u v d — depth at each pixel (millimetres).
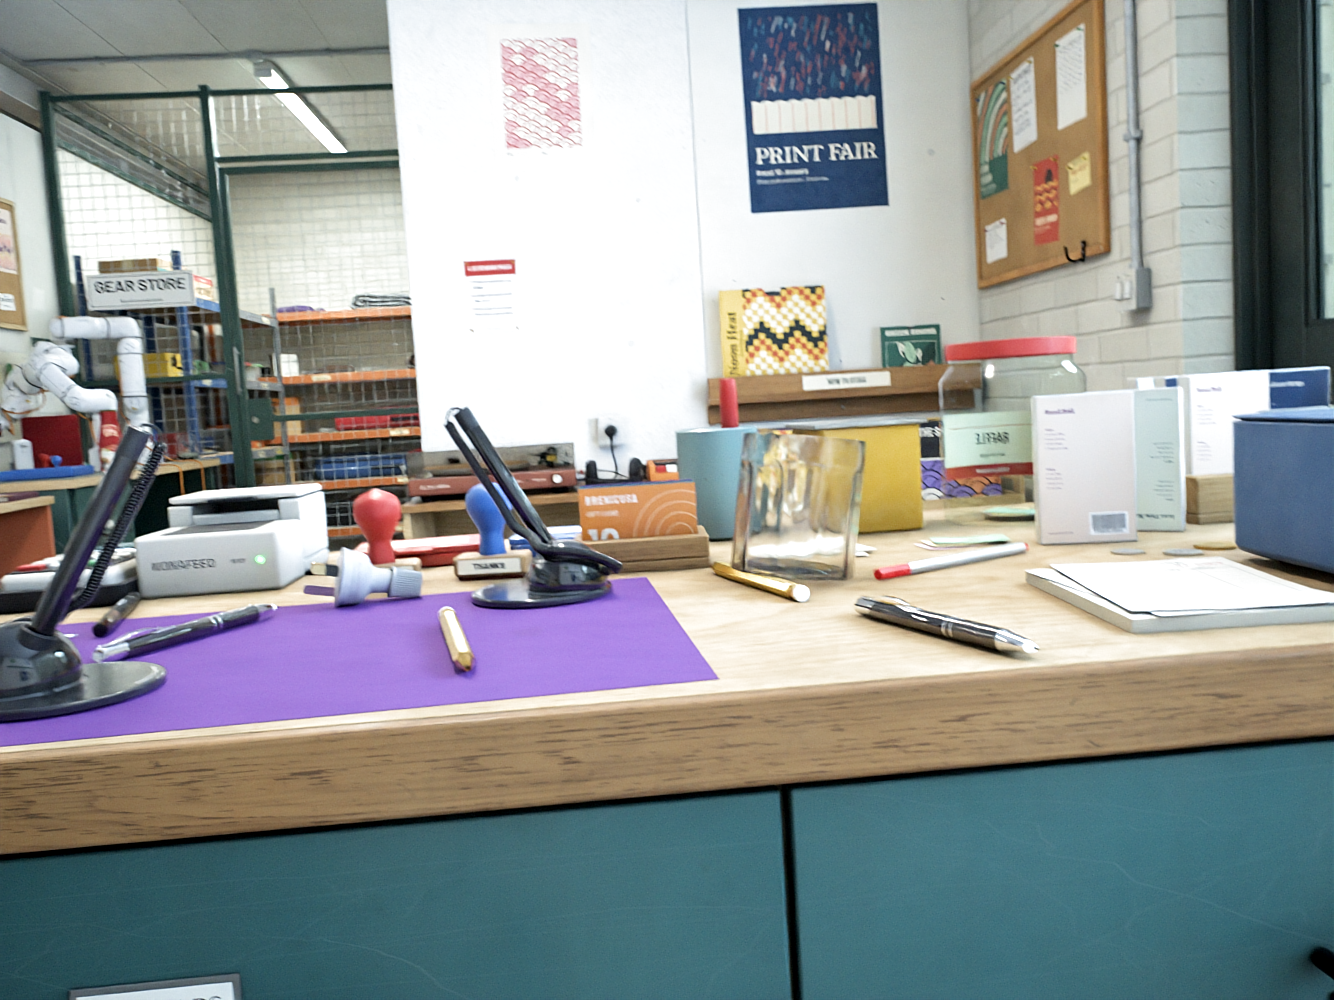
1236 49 2184
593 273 3239
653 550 795
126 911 438
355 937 447
